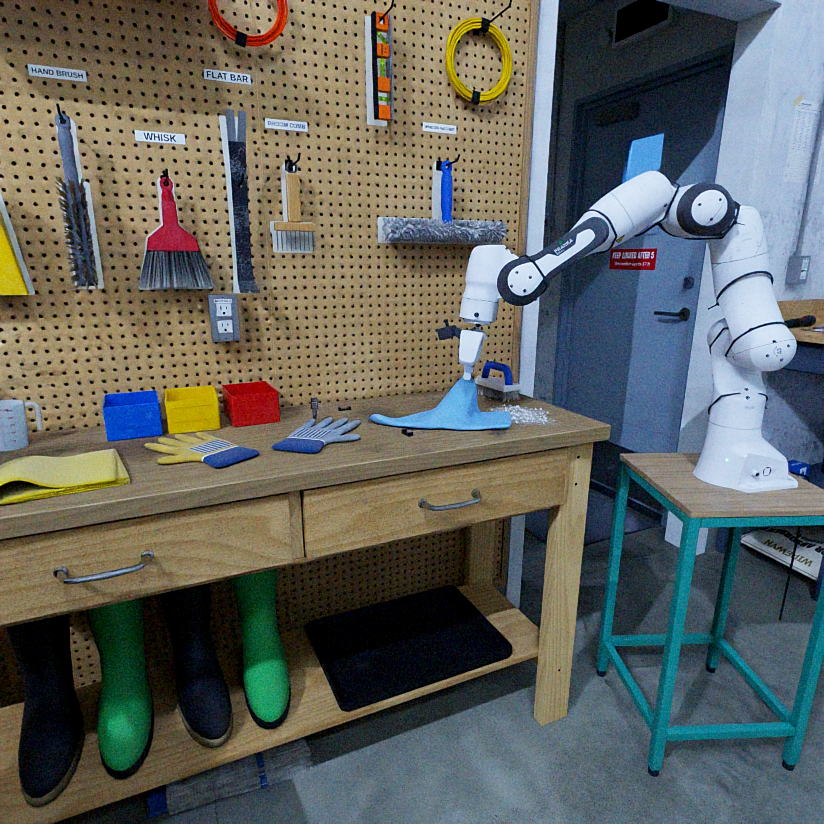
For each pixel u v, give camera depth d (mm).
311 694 1366
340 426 1292
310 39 1302
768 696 1479
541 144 1633
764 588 2203
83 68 1142
